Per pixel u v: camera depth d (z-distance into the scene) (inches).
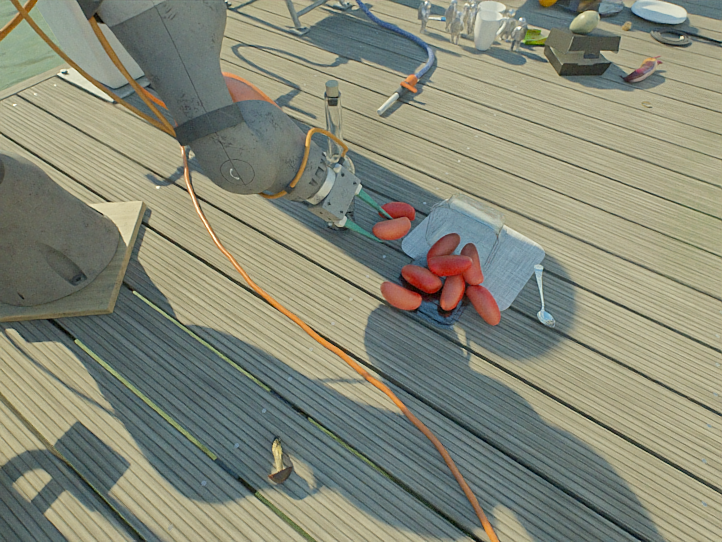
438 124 41.58
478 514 20.36
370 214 33.49
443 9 59.36
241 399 23.98
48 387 24.15
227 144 18.03
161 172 36.15
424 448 22.50
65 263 26.73
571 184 36.33
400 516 20.54
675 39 54.86
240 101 19.16
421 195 35.01
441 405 24.00
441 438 22.84
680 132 41.60
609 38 45.02
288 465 21.87
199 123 17.27
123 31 15.61
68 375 24.62
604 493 21.35
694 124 42.53
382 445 22.55
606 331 27.25
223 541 19.72
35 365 24.96
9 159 22.88
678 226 33.41
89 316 27.16
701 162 38.62
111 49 16.34
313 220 32.95
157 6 14.89
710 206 34.93
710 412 24.07
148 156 37.47
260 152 18.86
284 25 54.97
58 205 25.47
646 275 30.21
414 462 22.05
